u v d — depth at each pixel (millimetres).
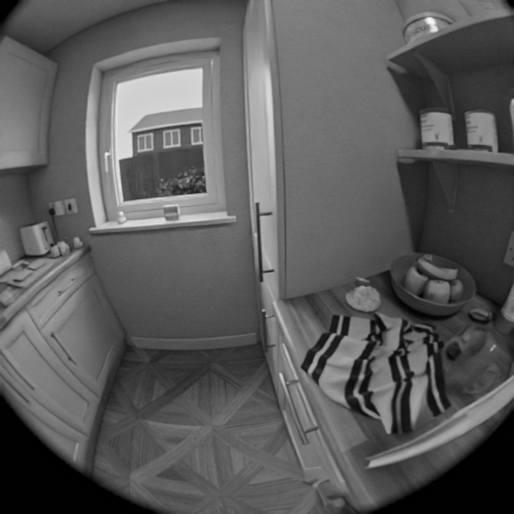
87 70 592
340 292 467
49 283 448
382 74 388
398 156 451
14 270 345
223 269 1016
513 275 164
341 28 338
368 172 439
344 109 391
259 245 461
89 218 795
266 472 265
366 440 96
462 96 285
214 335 1114
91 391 392
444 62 255
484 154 181
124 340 994
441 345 196
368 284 480
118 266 887
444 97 324
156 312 995
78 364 420
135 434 341
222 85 810
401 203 487
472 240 332
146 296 960
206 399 711
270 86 354
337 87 375
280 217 417
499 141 204
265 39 338
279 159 389
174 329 1046
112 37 574
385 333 284
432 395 115
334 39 344
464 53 171
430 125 336
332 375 229
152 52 725
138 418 458
